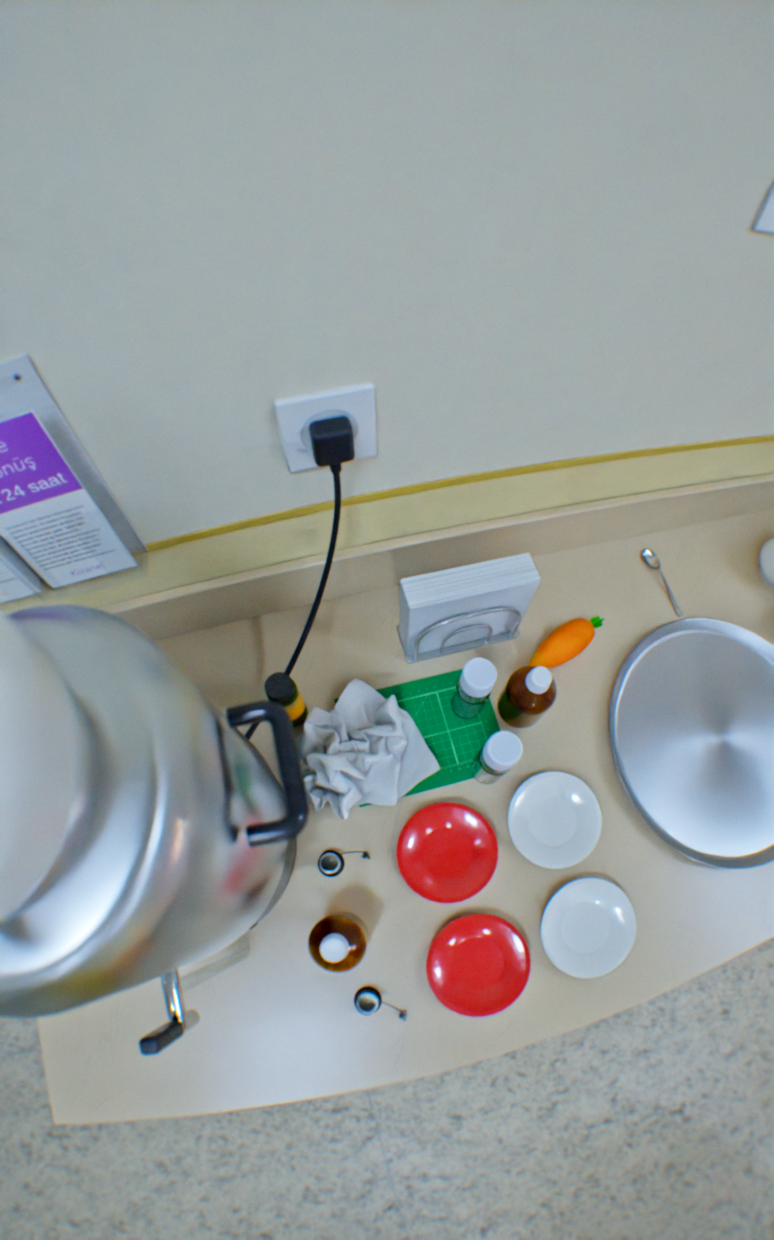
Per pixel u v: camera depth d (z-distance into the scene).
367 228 0.295
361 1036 0.468
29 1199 0.900
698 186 0.290
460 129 0.245
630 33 0.198
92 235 0.251
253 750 0.438
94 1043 0.454
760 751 0.585
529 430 0.510
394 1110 1.061
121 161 0.219
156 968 0.255
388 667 0.649
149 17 0.161
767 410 0.547
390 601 0.689
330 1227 0.917
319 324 0.355
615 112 0.241
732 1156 0.939
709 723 0.604
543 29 0.196
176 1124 1.031
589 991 0.480
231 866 0.300
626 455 0.575
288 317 0.343
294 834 0.308
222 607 0.640
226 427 0.420
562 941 0.501
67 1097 0.424
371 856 0.552
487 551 0.675
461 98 0.228
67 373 0.329
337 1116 1.054
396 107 0.228
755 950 1.188
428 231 0.305
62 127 0.193
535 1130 1.023
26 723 0.179
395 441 0.485
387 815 0.572
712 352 0.449
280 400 0.404
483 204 0.293
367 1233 0.910
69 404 0.352
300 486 0.509
